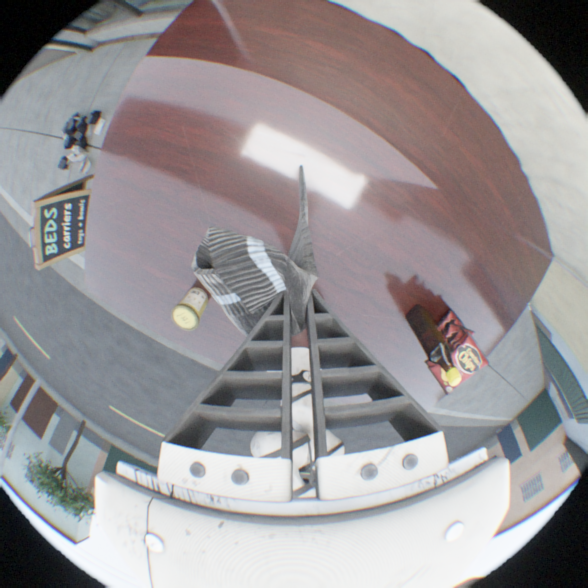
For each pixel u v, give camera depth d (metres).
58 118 0.668
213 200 0.505
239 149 0.441
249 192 0.496
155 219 0.524
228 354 0.767
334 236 0.547
